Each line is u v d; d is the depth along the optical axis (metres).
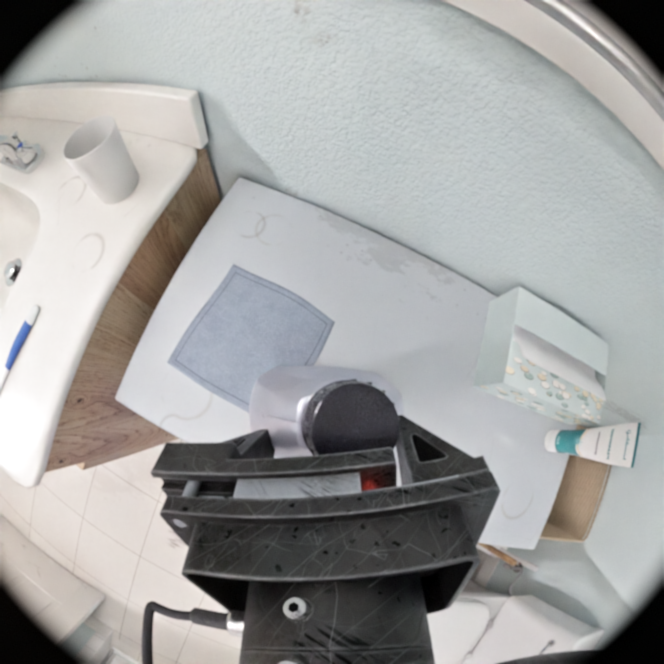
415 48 0.168
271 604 0.059
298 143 0.324
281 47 0.201
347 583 0.062
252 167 0.396
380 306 0.396
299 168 0.367
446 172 0.282
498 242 0.340
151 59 0.230
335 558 0.067
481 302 0.420
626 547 0.492
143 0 0.144
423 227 0.382
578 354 0.351
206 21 0.178
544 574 0.740
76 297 0.283
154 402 0.331
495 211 0.298
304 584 0.062
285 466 0.094
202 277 0.371
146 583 0.860
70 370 0.270
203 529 0.076
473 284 0.425
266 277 0.383
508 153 0.223
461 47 0.151
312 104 0.262
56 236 0.292
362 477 0.093
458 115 0.213
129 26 0.177
